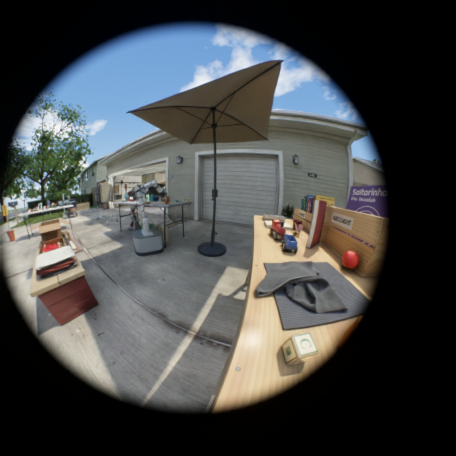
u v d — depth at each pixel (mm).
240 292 1010
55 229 816
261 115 1121
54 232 866
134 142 4150
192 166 3765
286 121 1869
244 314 159
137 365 317
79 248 1591
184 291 1069
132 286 1054
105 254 1600
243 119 1506
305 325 92
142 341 494
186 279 1260
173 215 4484
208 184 3877
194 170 3757
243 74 565
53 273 430
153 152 4412
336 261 220
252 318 145
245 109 1186
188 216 4196
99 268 1226
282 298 167
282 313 133
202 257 1756
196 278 1280
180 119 1625
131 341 473
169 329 631
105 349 351
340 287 123
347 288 109
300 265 229
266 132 1526
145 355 396
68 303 458
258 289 200
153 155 4432
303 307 127
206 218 4132
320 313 97
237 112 1356
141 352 411
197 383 251
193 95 956
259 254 372
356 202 232
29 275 569
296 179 2395
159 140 4084
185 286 1144
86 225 3056
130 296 913
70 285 511
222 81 687
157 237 1781
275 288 188
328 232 334
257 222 814
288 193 2584
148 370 302
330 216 328
